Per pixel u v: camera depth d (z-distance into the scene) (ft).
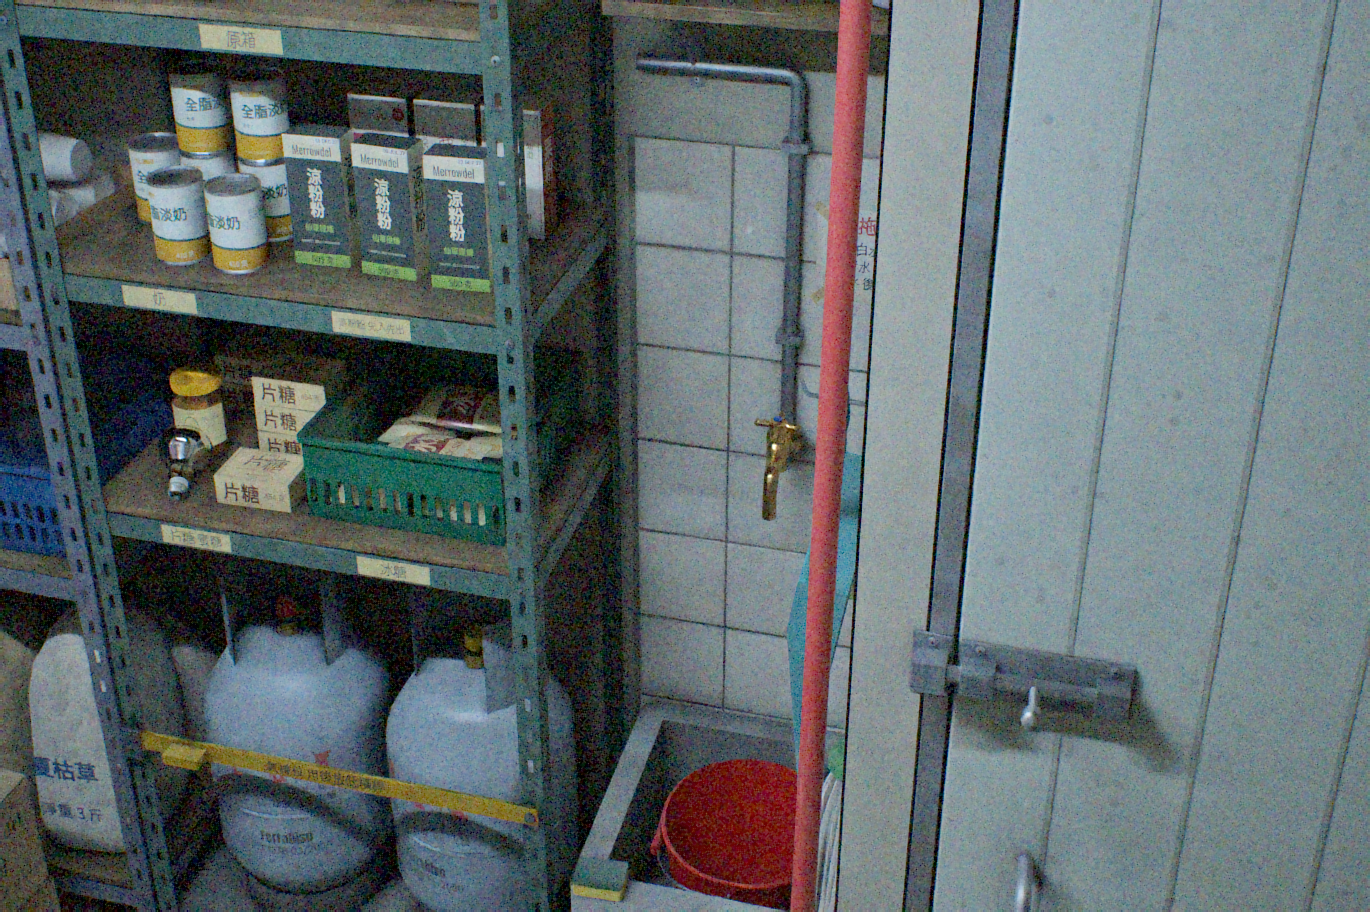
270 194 6.864
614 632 8.524
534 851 7.979
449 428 7.566
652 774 8.360
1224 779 3.705
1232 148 3.086
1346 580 3.412
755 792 8.278
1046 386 3.398
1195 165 3.118
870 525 3.657
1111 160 3.156
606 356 7.783
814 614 4.152
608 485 8.130
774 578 8.095
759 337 7.533
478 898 7.977
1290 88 3.011
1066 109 3.136
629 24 7.052
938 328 3.405
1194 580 3.505
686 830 8.169
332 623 7.984
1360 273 3.126
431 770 7.700
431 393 7.779
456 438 7.331
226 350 7.994
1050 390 3.400
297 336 8.230
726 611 8.265
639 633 8.476
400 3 6.132
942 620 3.717
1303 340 3.212
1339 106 3.003
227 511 7.186
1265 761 3.656
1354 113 3.001
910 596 3.711
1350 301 3.154
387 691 8.348
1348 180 3.056
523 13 6.012
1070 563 3.566
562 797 8.045
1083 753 3.774
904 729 3.878
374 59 5.935
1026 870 3.897
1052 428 3.436
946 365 3.437
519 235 6.112
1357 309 3.158
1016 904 3.847
